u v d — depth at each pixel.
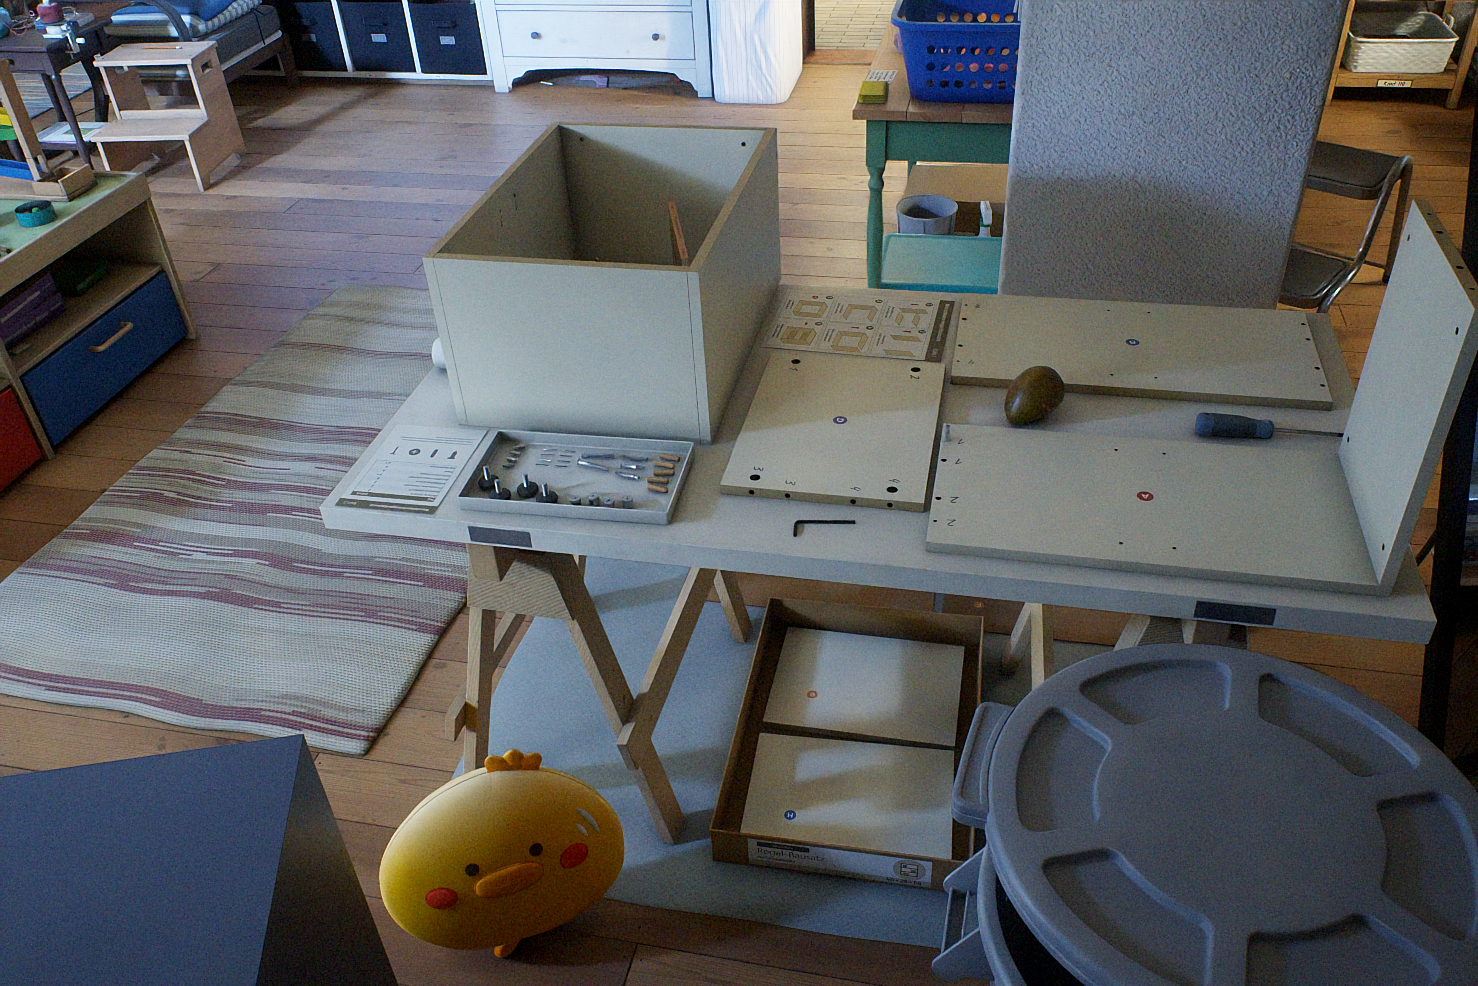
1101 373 1.852
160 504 3.037
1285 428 1.712
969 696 2.368
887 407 1.805
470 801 1.825
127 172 3.462
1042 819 1.249
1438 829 1.214
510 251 1.951
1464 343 1.242
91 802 1.352
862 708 2.335
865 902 2.010
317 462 3.156
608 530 1.623
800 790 2.181
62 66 4.647
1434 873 1.174
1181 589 1.471
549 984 1.922
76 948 1.201
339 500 1.708
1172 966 1.109
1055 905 1.152
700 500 1.667
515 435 1.797
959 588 1.532
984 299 2.064
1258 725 1.319
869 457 1.702
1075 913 1.158
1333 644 2.442
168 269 3.618
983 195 3.825
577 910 1.935
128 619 2.686
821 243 4.089
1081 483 1.628
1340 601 1.439
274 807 1.333
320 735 2.369
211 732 2.403
